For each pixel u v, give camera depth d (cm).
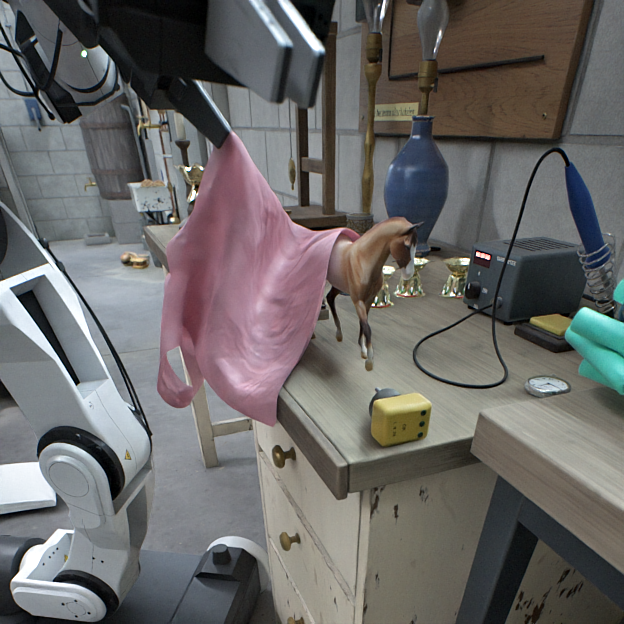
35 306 71.1
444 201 101.6
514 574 48.1
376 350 64.9
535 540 45.5
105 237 551.7
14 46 462.4
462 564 62.4
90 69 58.1
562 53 77.0
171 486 185.7
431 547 57.6
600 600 86.1
